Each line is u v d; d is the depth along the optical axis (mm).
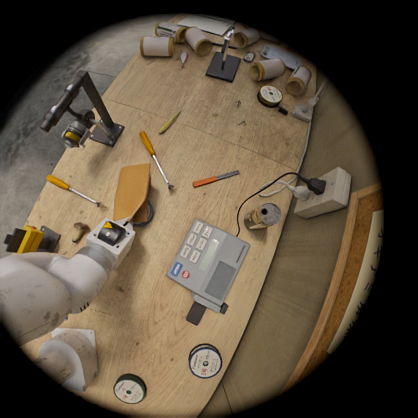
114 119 552
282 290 374
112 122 526
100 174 517
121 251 347
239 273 462
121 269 468
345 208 285
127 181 448
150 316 445
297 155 522
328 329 203
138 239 481
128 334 437
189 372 417
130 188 444
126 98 567
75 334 413
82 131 420
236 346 428
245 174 512
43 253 279
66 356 351
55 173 521
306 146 522
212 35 630
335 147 374
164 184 509
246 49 612
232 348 427
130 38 1600
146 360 424
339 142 362
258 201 497
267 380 273
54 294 195
